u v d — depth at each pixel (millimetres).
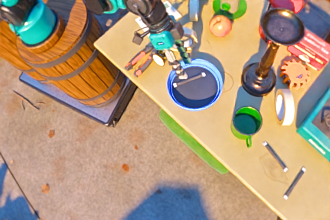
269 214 1312
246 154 737
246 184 714
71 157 1568
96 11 554
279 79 791
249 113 743
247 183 712
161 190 1436
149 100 1610
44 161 1586
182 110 804
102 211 1442
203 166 1445
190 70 838
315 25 1118
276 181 701
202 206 1378
